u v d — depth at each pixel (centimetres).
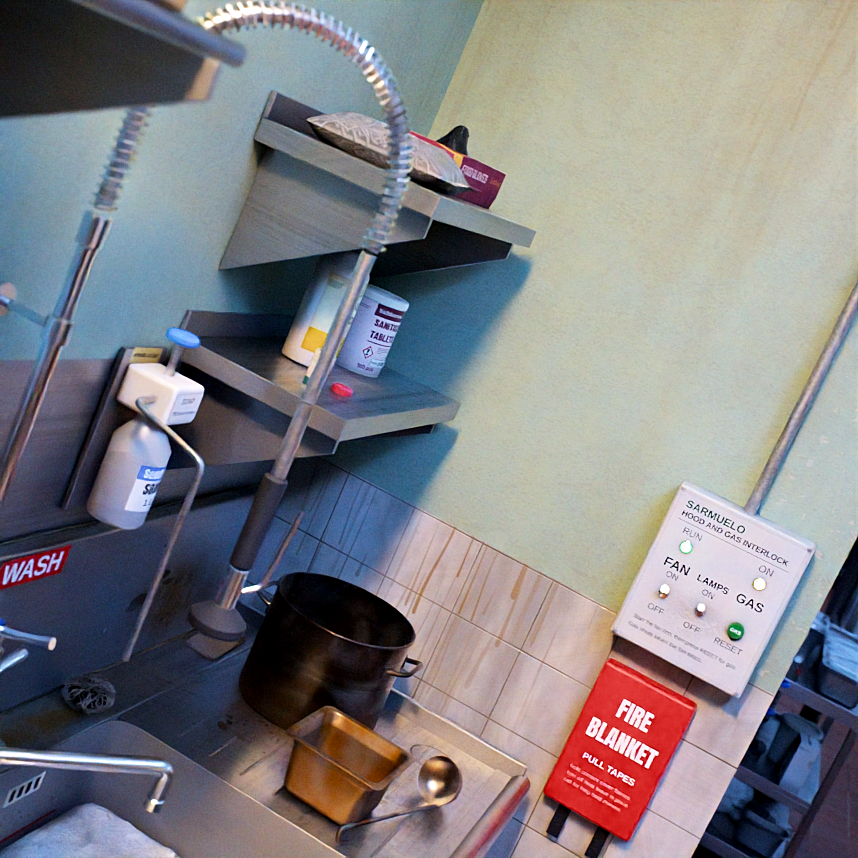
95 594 187.3
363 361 208.8
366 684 207.9
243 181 178.2
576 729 225.7
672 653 216.2
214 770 187.2
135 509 172.7
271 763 196.1
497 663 234.3
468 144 230.5
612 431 224.6
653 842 226.3
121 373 169.4
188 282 177.1
